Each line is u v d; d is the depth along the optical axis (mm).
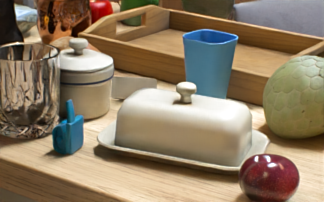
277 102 821
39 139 812
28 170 743
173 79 1023
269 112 828
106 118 884
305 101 803
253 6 1746
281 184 650
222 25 1242
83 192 707
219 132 731
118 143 778
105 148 795
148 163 761
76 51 878
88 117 875
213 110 752
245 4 1739
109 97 894
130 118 763
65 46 988
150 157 754
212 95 902
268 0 1794
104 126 858
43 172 732
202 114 744
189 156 750
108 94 890
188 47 891
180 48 1182
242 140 747
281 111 815
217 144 735
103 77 865
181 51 1164
